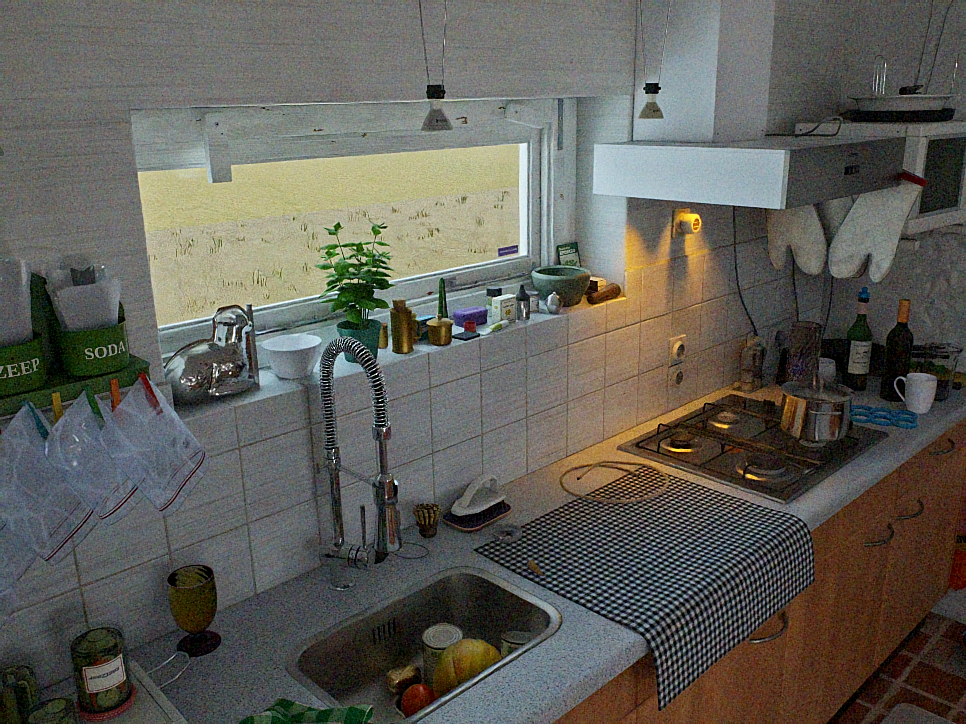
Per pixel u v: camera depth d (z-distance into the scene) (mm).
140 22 1321
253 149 1707
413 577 1726
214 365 1571
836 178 1935
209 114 1573
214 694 1397
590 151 2304
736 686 1917
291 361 1671
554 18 1936
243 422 1579
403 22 1657
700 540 1836
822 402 2194
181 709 1365
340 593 1675
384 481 1498
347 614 1606
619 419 2416
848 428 2263
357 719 1284
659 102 2135
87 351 1264
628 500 2009
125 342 1311
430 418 1906
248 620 1594
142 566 1496
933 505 2670
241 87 1455
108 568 1454
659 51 2104
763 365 2952
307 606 1634
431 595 1710
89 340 1260
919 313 2935
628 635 1527
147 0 1322
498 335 2004
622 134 2220
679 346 2552
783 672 2096
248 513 1625
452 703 1365
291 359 1669
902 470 2402
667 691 1549
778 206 1808
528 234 2322
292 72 1515
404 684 1608
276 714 1264
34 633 1389
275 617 1602
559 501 2034
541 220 2323
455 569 1748
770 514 1940
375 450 1815
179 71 1377
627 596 1639
